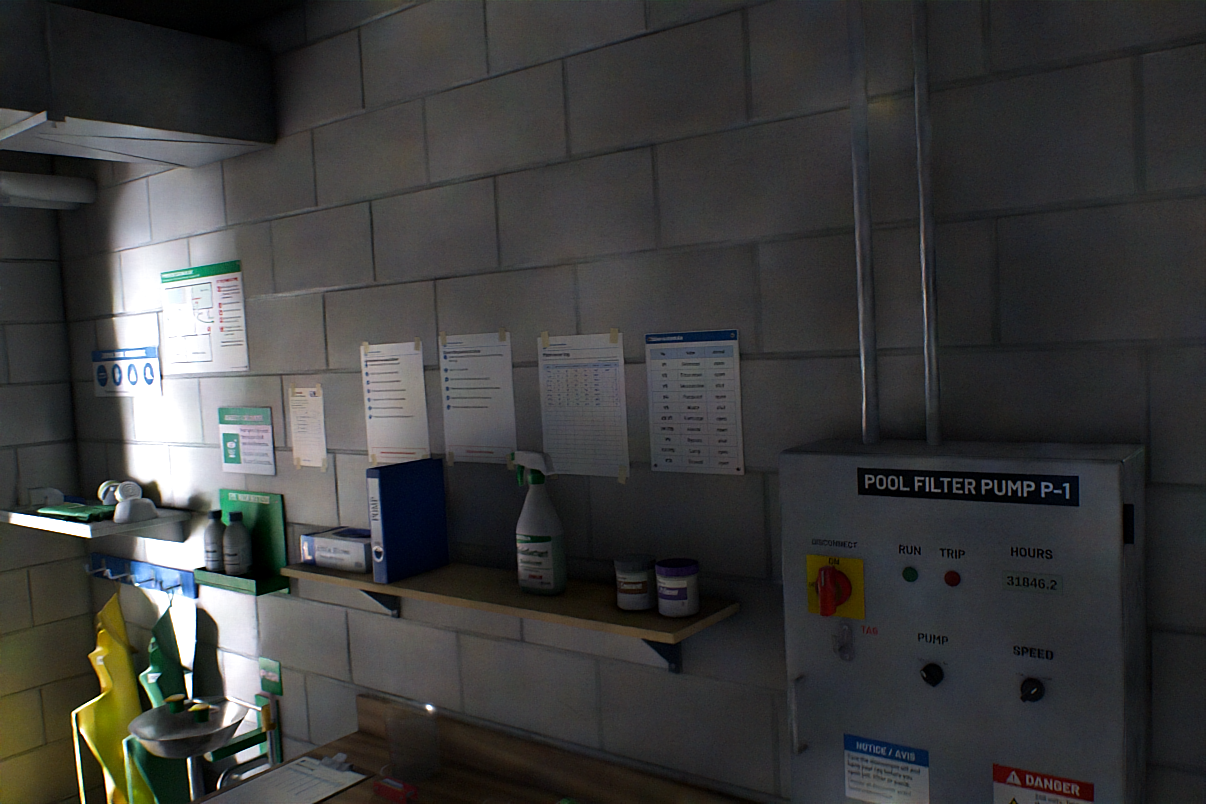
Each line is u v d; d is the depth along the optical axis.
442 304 2.179
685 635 1.637
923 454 1.387
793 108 1.636
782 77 1.643
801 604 1.504
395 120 2.219
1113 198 1.361
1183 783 1.366
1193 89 1.287
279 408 2.582
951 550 1.356
